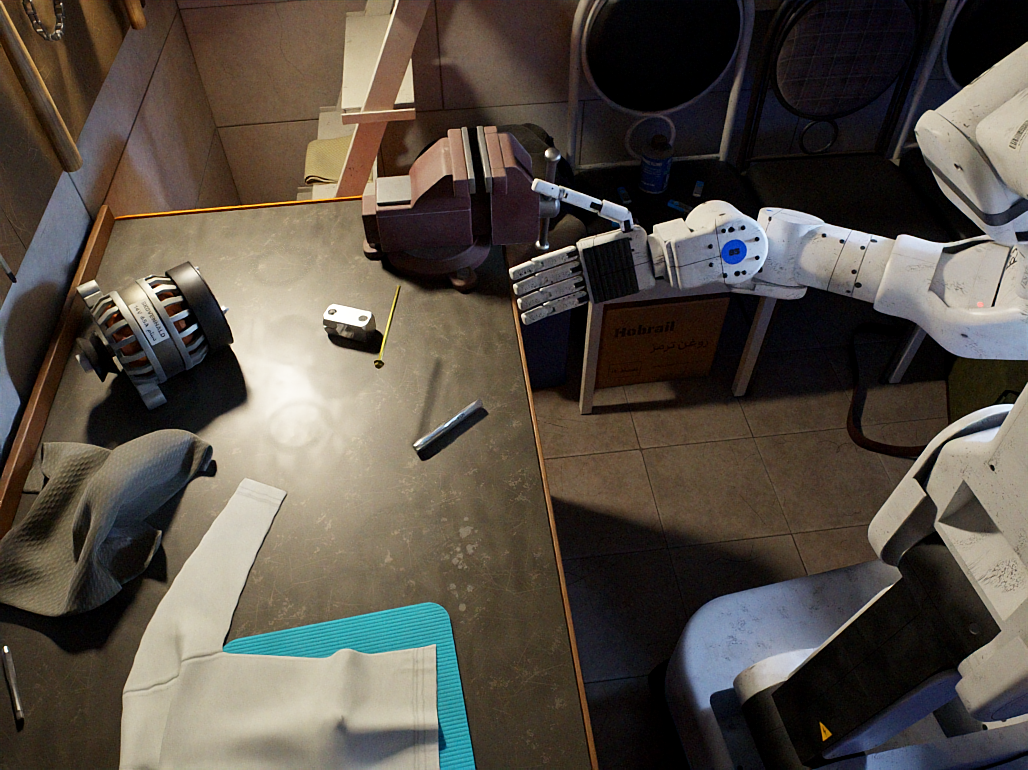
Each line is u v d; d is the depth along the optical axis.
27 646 0.759
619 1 1.615
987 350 0.838
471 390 0.971
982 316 0.801
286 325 1.049
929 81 2.029
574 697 0.725
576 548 1.787
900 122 2.117
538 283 0.948
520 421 0.939
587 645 1.637
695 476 1.912
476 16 1.768
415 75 1.859
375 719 0.693
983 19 1.730
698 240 0.888
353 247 1.154
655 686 1.467
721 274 0.907
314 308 1.070
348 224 1.190
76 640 0.763
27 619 0.778
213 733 0.698
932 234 1.752
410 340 1.028
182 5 1.670
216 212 1.214
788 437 1.987
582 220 1.793
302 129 1.930
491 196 1.050
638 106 1.822
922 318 0.872
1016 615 0.674
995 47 1.786
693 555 1.772
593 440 1.987
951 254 0.863
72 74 1.065
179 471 0.891
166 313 0.910
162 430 0.884
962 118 0.597
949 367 2.095
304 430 0.933
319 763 0.667
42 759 0.690
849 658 0.926
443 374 0.989
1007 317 0.777
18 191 0.900
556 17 1.791
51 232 1.043
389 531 0.842
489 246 1.142
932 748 1.064
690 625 1.275
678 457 1.950
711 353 2.055
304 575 0.809
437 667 0.741
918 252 0.859
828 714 0.965
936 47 1.798
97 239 1.133
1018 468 0.624
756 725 1.088
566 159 1.916
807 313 2.281
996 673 0.694
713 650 1.242
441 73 1.864
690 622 1.281
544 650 0.755
